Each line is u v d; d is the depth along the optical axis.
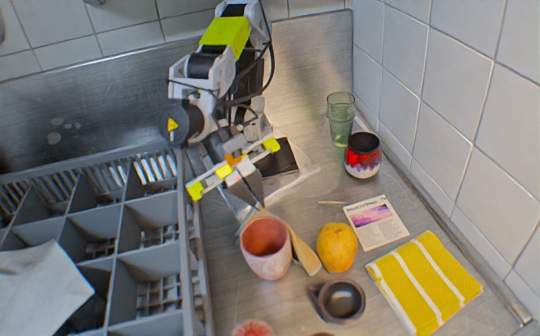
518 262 0.438
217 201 0.688
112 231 0.577
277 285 0.515
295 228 0.619
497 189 0.464
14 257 0.461
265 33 0.671
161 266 0.499
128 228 0.540
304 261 0.519
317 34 0.826
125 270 0.472
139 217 0.582
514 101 0.405
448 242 0.559
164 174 0.705
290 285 0.514
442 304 0.454
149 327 0.383
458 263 0.515
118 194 0.684
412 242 0.554
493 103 0.444
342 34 0.850
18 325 0.358
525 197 0.411
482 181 0.495
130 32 0.686
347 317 0.455
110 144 0.764
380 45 0.740
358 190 0.695
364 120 0.896
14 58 0.612
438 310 0.447
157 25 0.701
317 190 0.704
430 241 0.549
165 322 0.388
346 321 0.424
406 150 0.727
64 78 0.652
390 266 0.515
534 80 0.367
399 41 0.659
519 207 0.424
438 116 0.584
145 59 0.703
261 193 0.497
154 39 0.713
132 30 0.685
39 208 0.601
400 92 0.700
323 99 0.926
